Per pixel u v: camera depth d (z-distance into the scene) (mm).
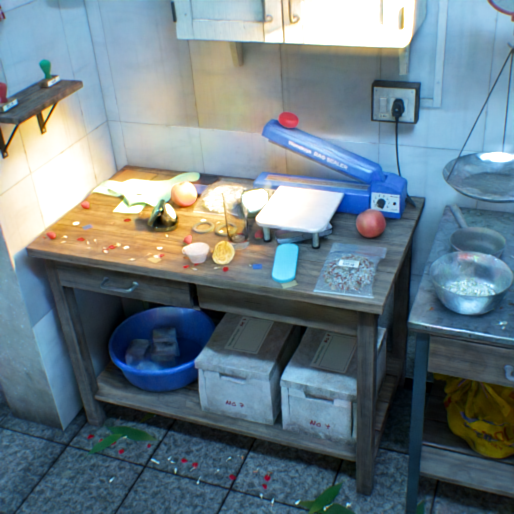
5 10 1897
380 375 2257
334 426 2089
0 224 1996
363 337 1799
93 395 2362
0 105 1830
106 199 2267
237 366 2128
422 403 1804
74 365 2297
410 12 1650
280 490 2155
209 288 1916
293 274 1803
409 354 2480
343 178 2208
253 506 2112
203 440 2350
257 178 2155
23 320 2187
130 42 2228
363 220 1915
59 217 2243
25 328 2205
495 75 1881
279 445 2309
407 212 2064
